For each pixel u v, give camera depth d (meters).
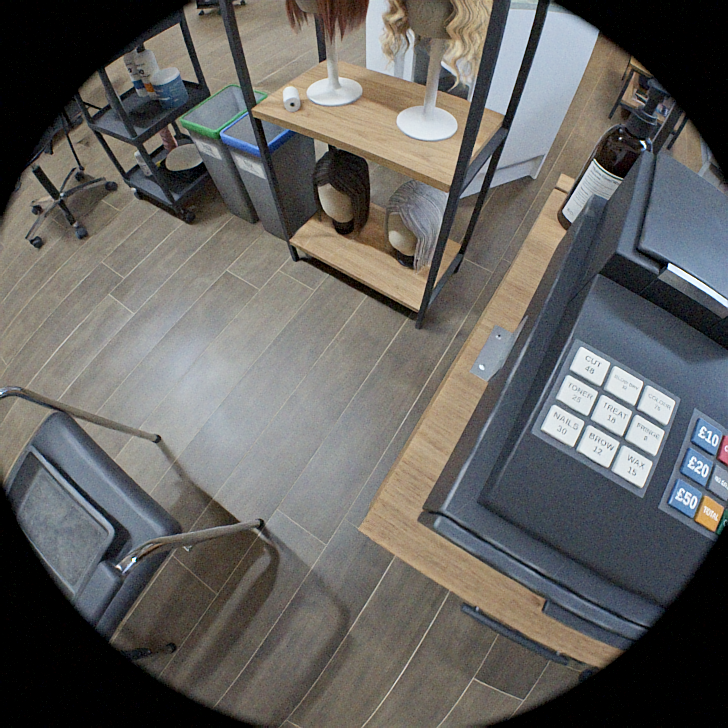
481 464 0.273
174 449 1.115
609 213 0.348
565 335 0.279
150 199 1.602
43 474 0.613
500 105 1.158
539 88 1.156
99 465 0.635
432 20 0.531
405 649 0.887
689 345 0.258
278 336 1.290
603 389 0.255
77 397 1.183
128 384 1.207
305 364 1.244
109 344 1.274
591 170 0.432
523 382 0.302
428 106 0.744
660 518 0.224
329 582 0.962
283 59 2.187
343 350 1.268
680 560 0.212
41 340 1.281
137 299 1.359
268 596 0.942
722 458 0.226
